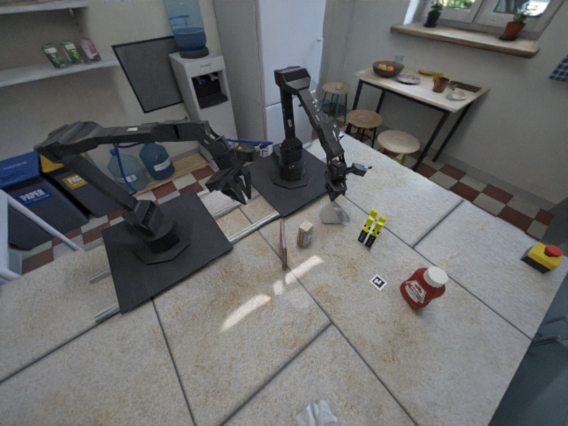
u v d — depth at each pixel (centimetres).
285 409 53.4
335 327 64.9
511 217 183.8
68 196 171.5
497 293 70.8
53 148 47.5
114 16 148.8
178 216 89.0
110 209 190.2
